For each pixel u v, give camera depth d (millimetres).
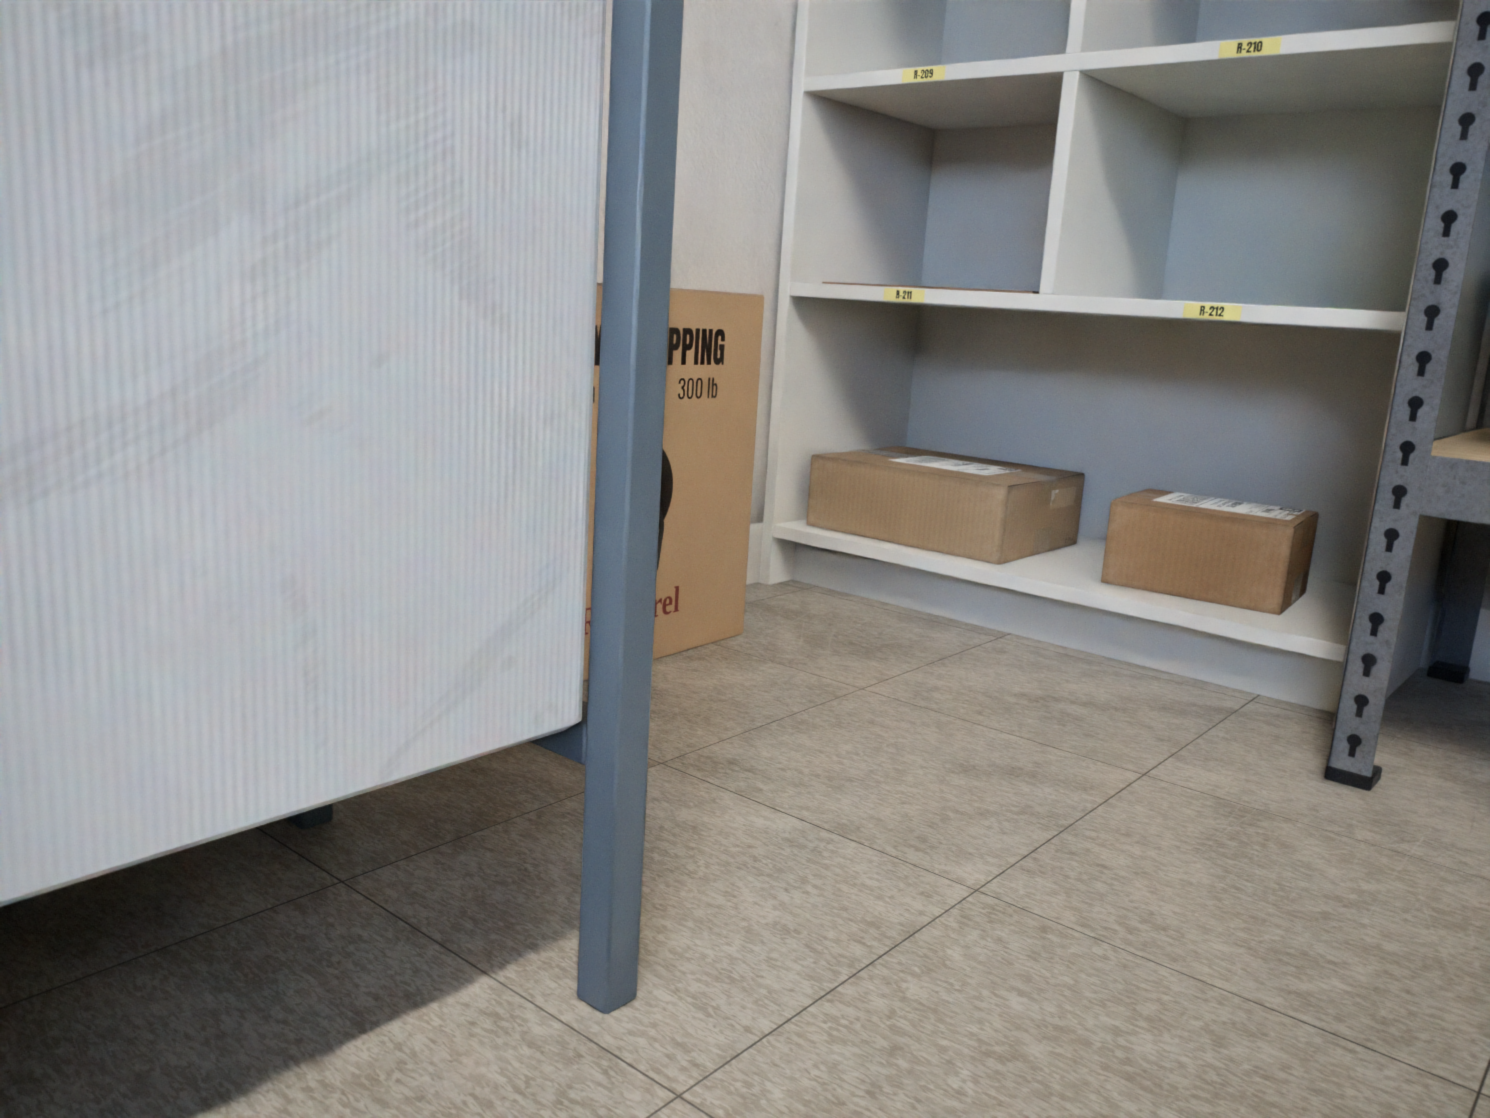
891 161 1712
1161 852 899
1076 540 1642
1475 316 1312
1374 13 1397
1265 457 1537
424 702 539
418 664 533
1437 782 1079
